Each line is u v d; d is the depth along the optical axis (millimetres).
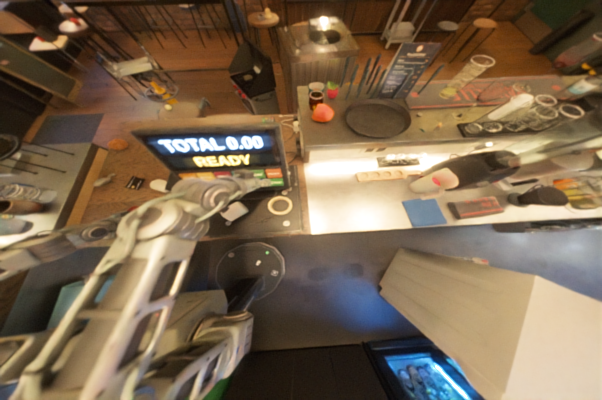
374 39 2601
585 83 541
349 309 1286
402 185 759
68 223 688
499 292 669
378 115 663
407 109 682
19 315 464
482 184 625
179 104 1075
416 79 626
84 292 145
